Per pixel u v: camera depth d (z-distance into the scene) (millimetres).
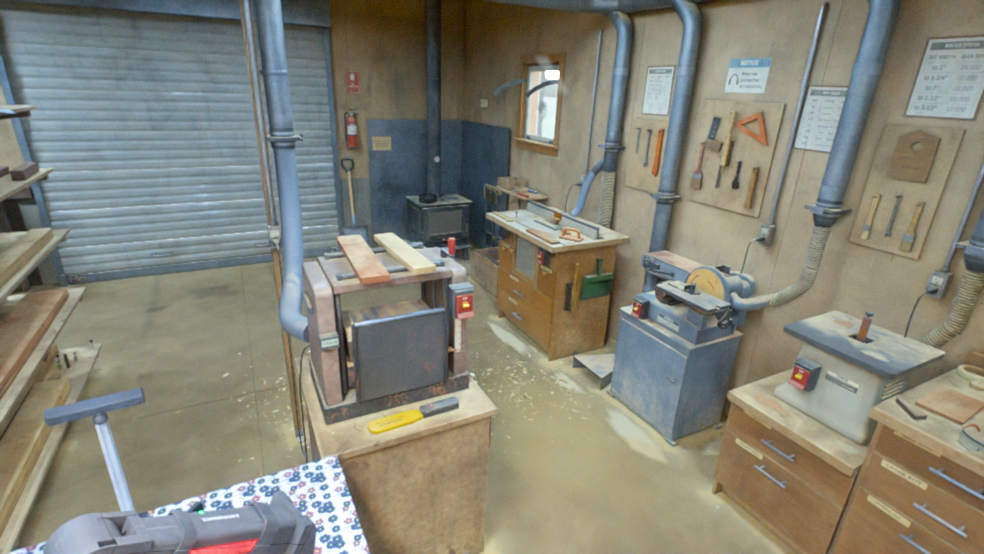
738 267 2795
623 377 3006
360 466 1627
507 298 3917
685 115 2879
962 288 1839
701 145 2875
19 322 2501
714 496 2389
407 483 1745
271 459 2514
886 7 1922
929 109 1941
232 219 4913
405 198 5714
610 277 3439
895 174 2054
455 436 1776
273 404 2938
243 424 2760
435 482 1805
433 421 1716
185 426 2727
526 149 4630
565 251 3243
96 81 4129
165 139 4462
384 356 1666
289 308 2030
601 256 3407
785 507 2045
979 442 1436
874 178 2131
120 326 3772
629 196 3496
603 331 3669
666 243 3248
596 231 3243
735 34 2625
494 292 4539
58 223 4291
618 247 3671
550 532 2161
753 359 2788
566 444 2700
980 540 1483
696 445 2731
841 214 2279
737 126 2656
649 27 3135
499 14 4739
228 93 4586
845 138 2105
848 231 2263
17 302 2841
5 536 1868
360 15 4897
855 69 2039
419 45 5250
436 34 4786
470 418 1753
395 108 5353
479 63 5233
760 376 2763
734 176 2727
